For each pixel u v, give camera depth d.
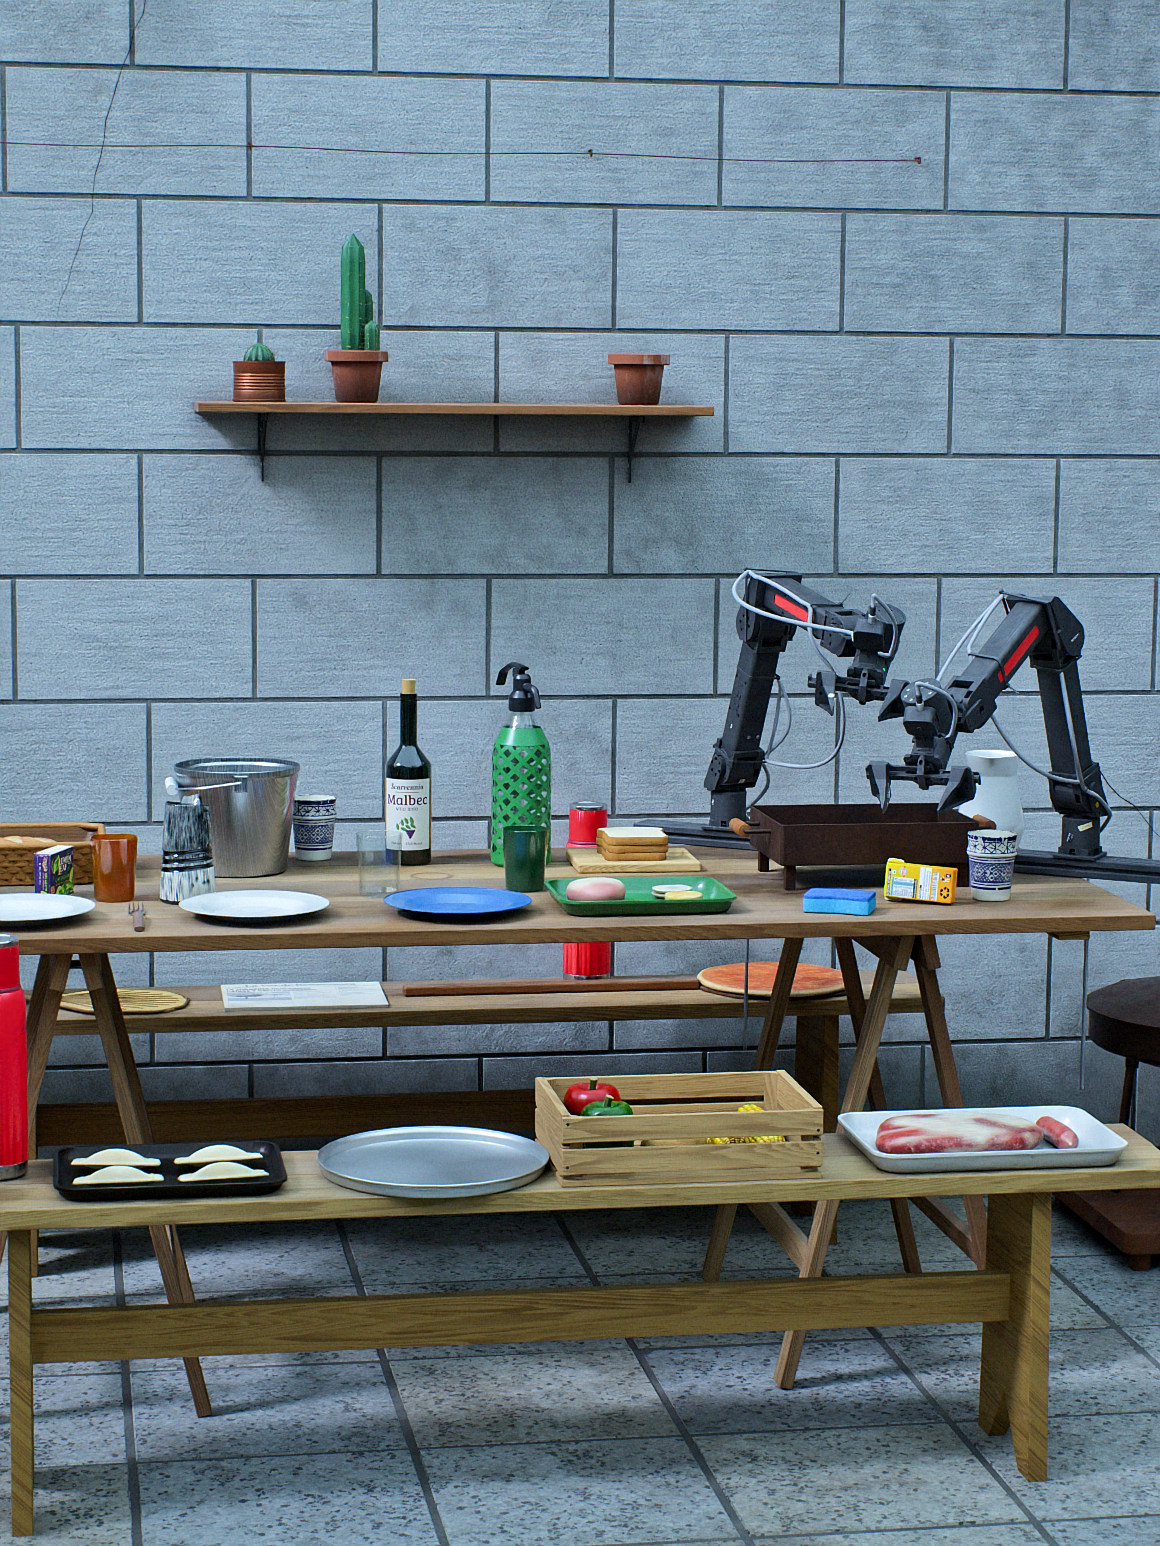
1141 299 5.636
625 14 5.408
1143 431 5.669
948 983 5.744
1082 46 5.555
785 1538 4.070
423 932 4.391
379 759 5.506
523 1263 5.312
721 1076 4.371
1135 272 5.627
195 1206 4.019
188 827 4.559
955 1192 4.198
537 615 5.521
